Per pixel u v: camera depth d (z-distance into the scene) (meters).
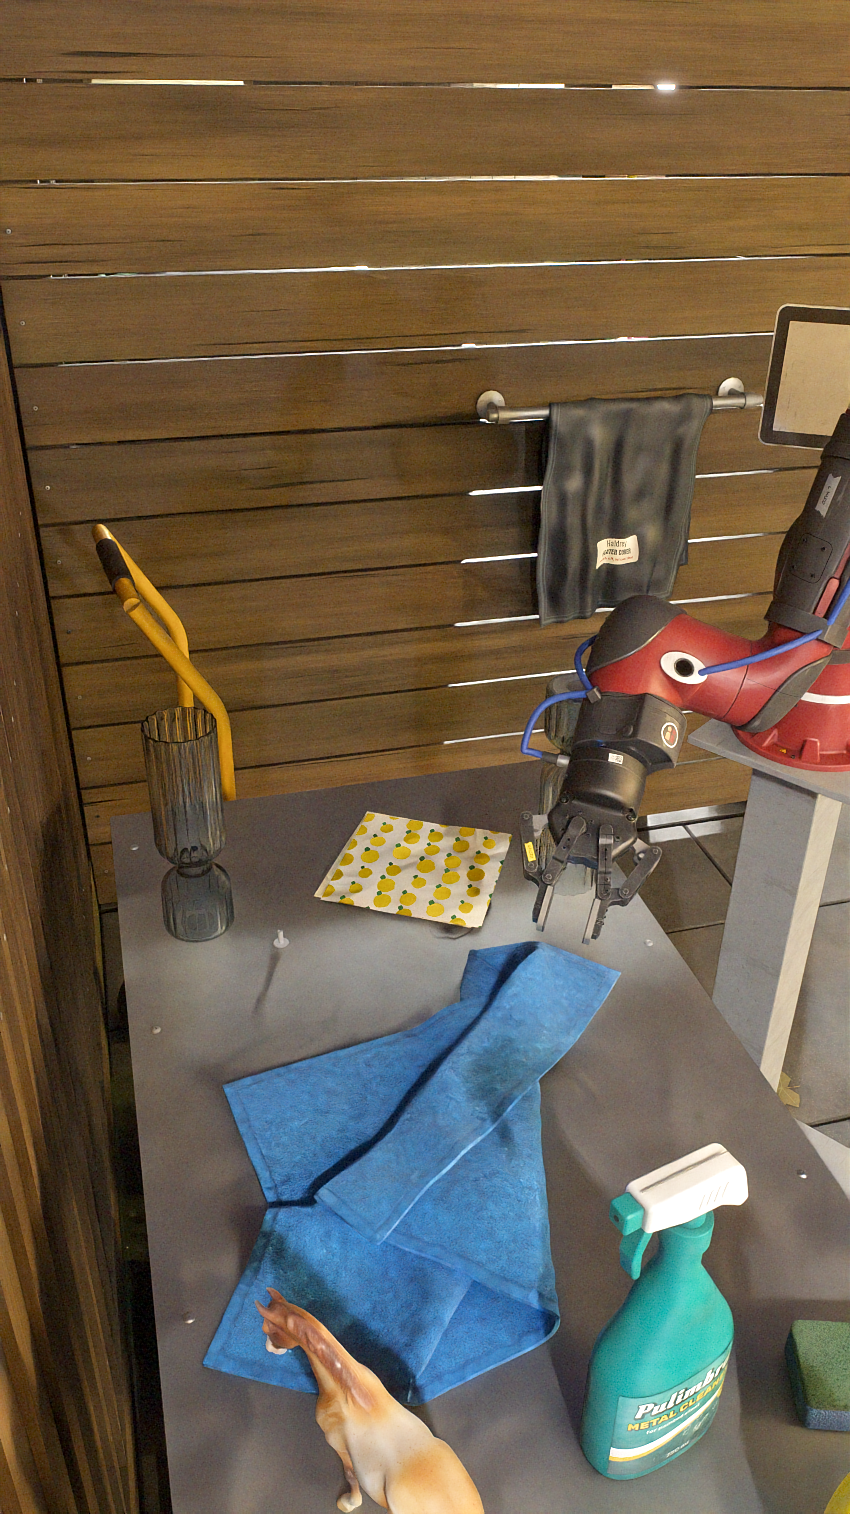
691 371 2.533
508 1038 1.139
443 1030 1.164
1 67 1.943
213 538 2.431
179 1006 1.210
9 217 2.051
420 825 1.491
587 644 1.203
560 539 2.541
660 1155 1.058
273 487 2.412
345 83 5.735
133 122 2.031
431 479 2.495
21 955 1.130
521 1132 1.045
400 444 2.439
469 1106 1.071
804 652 1.139
